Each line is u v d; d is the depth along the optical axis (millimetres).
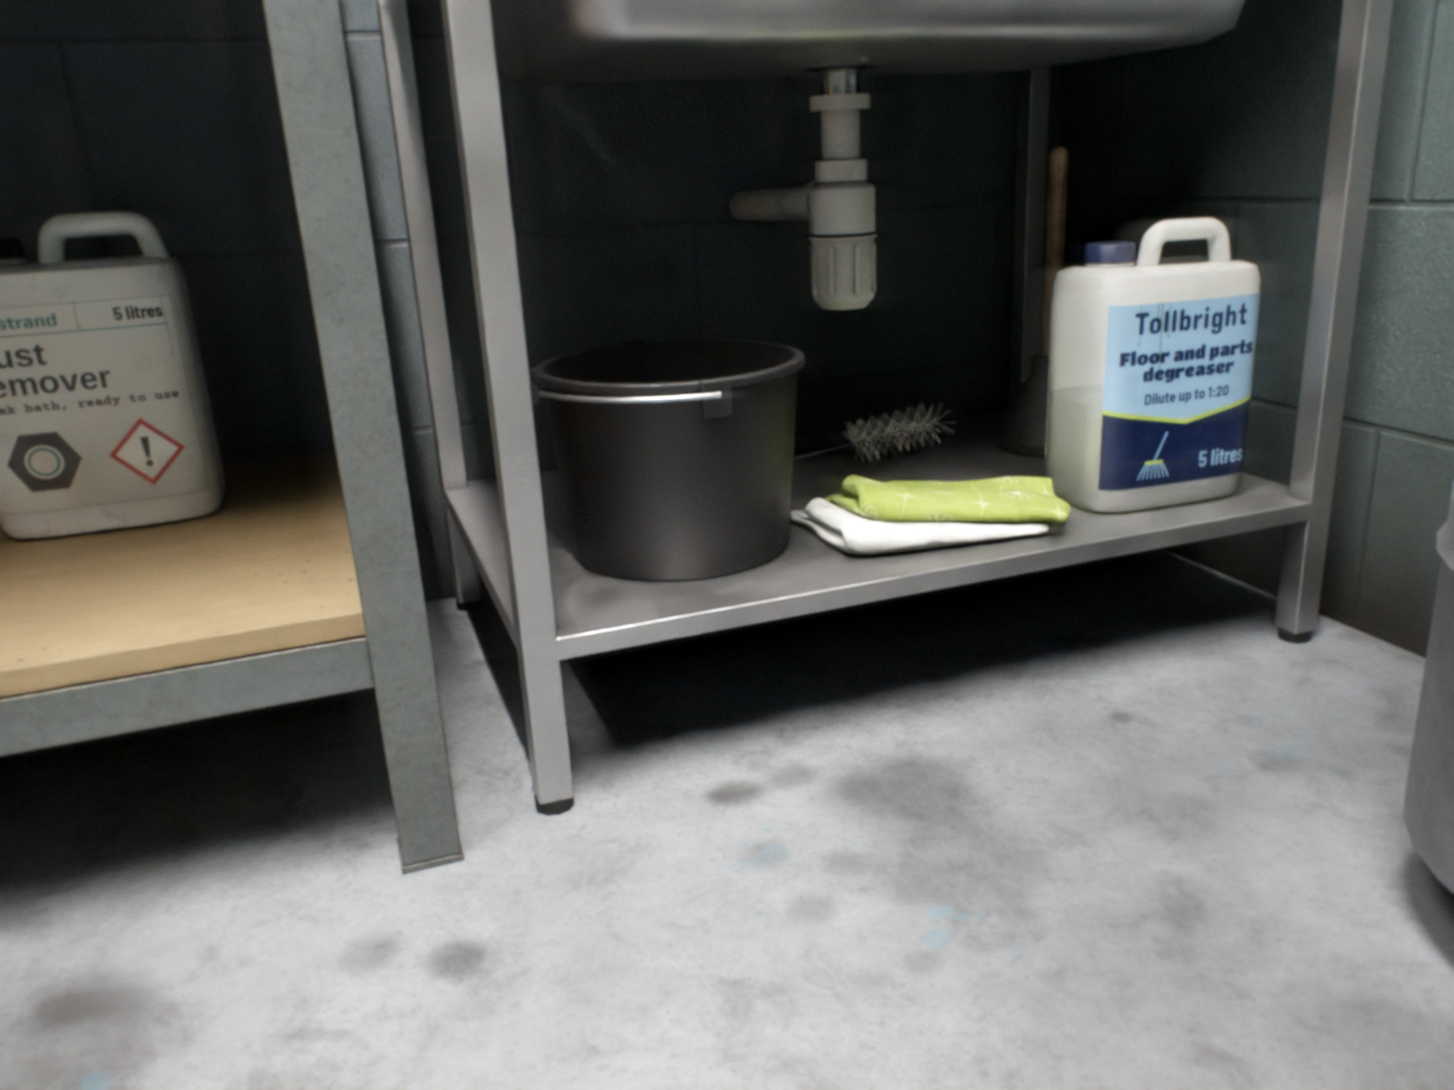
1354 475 1234
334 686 847
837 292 1205
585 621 964
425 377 1405
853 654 1263
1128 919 809
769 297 1531
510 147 1364
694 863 899
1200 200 1382
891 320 1603
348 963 804
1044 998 738
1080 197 1592
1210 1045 693
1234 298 1129
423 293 1319
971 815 945
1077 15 996
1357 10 1043
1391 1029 698
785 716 1130
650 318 1482
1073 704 1125
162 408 1051
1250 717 1083
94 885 910
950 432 1554
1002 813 946
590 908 851
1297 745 1029
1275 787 964
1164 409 1142
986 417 1631
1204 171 1369
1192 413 1153
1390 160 1136
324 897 880
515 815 979
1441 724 733
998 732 1078
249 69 1248
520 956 802
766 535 1068
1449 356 1109
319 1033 739
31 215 1216
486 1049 718
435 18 1297
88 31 1188
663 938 813
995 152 1586
